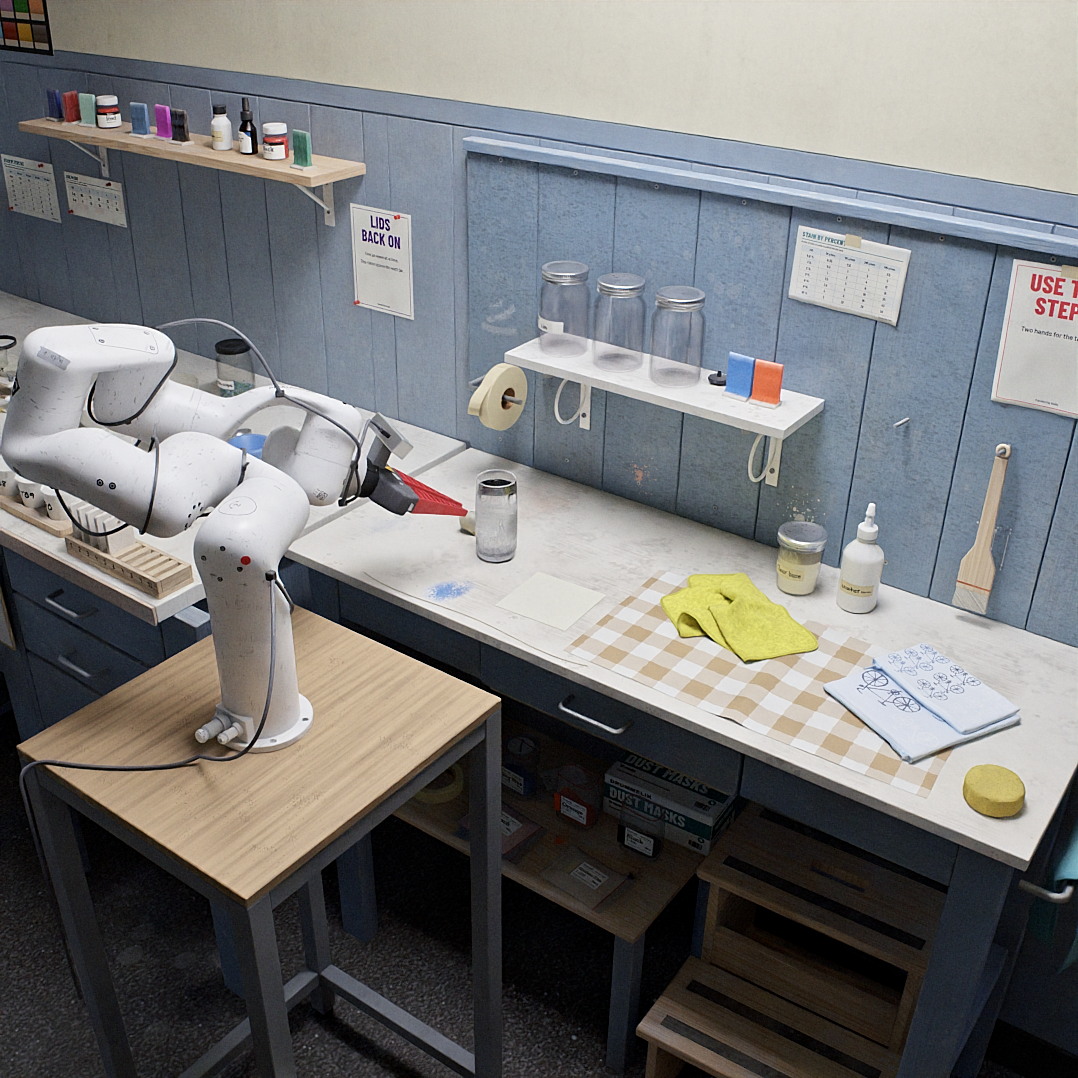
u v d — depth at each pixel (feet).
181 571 6.004
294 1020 7.238
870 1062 6.215
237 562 4.449
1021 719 5.213
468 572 6.234
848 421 5.957
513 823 6.937
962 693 5.286
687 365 6.356
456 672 8.332
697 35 5.690
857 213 5.474
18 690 7.527
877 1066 6.192
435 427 7.754
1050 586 5.663
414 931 7.895
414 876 8.336
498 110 6.522
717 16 5.594
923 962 5.910
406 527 6.644
